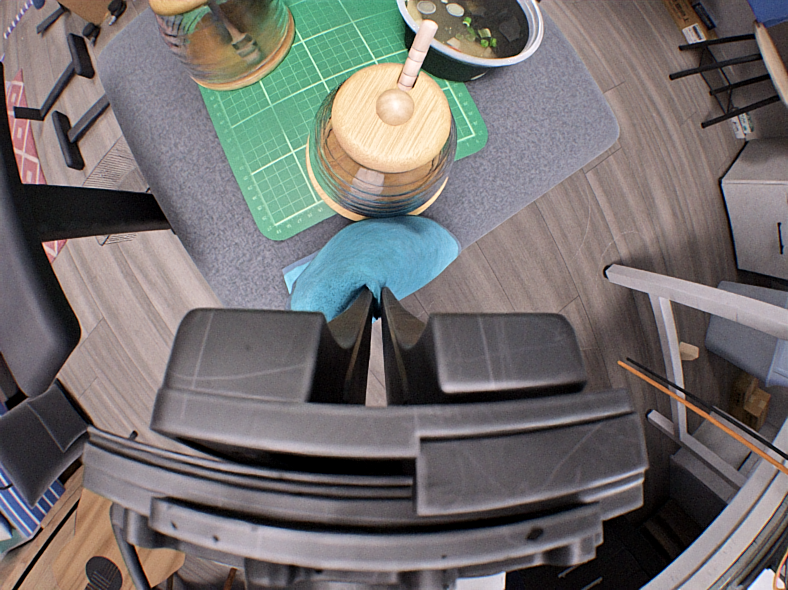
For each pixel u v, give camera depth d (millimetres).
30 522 389
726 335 812
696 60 704
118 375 763
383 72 150
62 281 692
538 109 274
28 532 361
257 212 271
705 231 839
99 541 482
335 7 238
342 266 155
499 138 277
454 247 288
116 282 715
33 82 526
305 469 51
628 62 704
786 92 297
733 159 798
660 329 661
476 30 198
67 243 675
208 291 745
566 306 830
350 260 159
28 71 506
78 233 175
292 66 248
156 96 240
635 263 828
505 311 816
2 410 517
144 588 50
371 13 242
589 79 271
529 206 770
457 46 199
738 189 698
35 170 603
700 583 121
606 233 802
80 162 613
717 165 796
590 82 271
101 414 781
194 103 247
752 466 611
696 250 848
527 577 868
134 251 707
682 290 519
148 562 559
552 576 808
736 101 719
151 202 290
